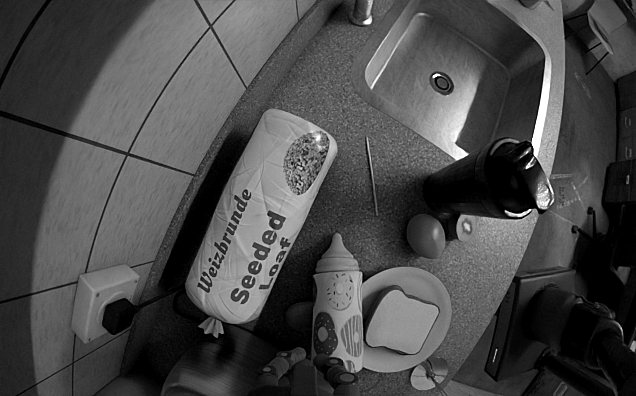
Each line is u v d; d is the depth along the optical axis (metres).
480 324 0.406
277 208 0.295
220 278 0.291
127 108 0.170
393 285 0.399
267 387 0.144
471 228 0.378
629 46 0.723
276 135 0.293
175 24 0.160
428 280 0.395
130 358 0.359
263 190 0.292
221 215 0.297
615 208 1.126
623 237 0.766
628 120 1.069
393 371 0.389
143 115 0.194
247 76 0.329
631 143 1.035
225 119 0.346
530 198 0.192
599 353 0.210
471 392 1.170
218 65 0.255
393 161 0.414
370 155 0.415
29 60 0.063
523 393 1.263
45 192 0.120
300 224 0.327
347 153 0.416
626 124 1.103
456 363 0.406
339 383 0.199
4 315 0.088
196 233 0.419
